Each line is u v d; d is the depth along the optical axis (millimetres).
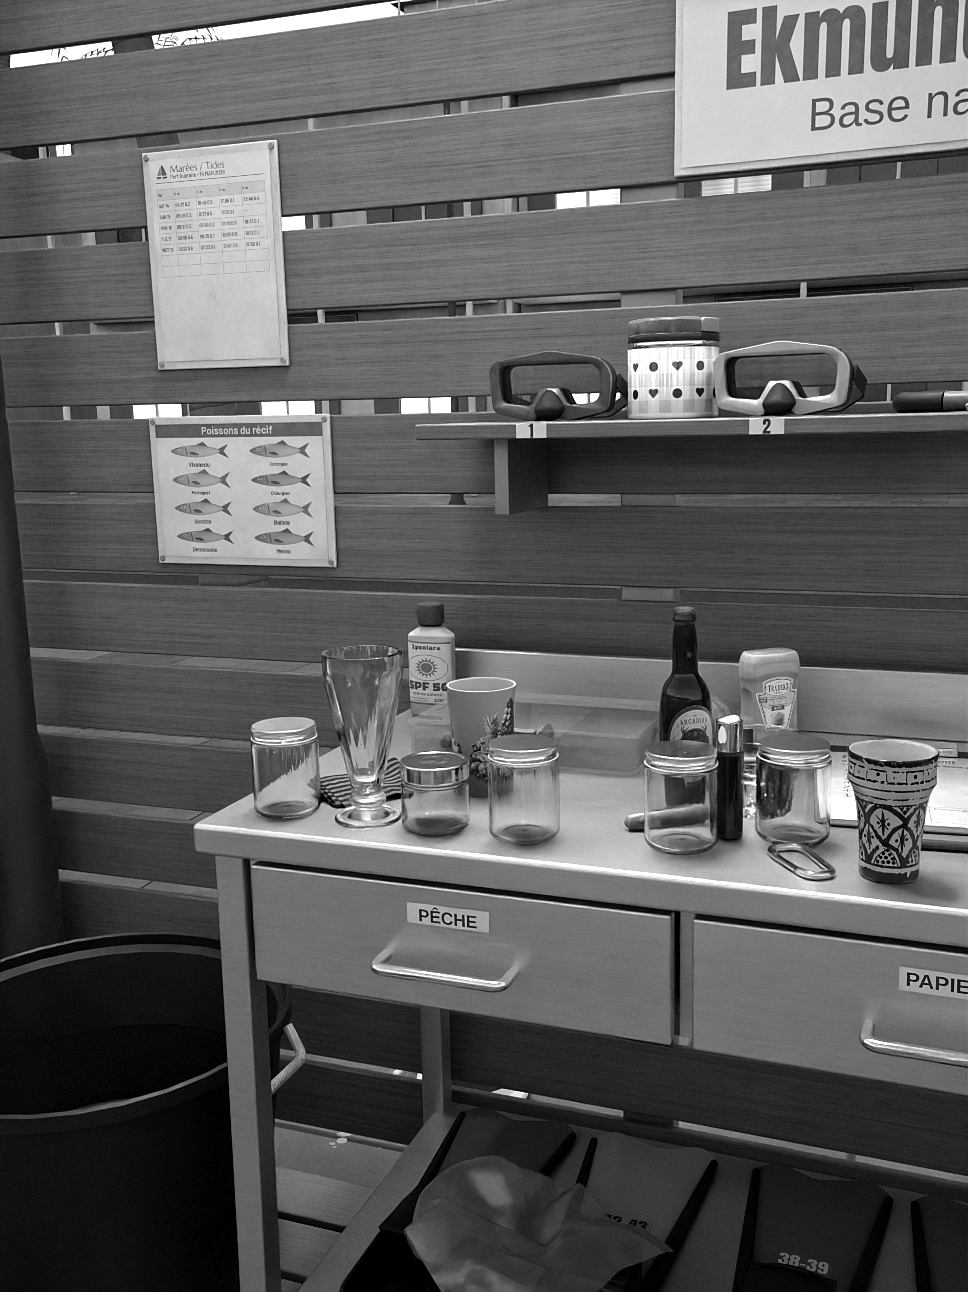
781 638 1723
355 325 1865
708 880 1171
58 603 2151
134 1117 1522
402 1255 1633
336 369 1889
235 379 1953
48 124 1989
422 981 1254
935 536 1629
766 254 1642
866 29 1545
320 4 1796
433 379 1836
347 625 1960
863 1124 1806
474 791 1437
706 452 1714
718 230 1658
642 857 1233
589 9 1667
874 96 1555
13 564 2053
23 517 2144
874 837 1150
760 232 1640
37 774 2110
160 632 2087
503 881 1244
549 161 1720
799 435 1667
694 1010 1198
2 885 2115
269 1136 1464
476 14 1721
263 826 1353
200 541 2020
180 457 2005
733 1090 1868
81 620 2140
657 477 1744
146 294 1982
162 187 1930
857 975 1135
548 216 1734
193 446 1993
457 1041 2024
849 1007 1143
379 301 1845
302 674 2006
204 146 1900
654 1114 1922
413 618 1917
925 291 1583
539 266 1751
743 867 1201
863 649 1687
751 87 1603
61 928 2186
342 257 1853
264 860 1343
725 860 1221
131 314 1998
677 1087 1900
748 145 1616
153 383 2006
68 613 2147
